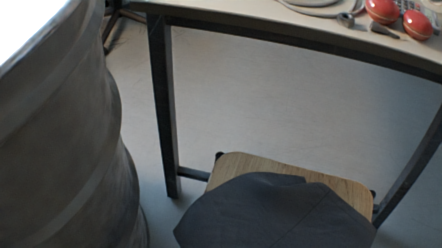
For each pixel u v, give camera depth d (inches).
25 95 15.21
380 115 60.07
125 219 31.97
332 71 67.32
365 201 27.94
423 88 66.11
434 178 50.92
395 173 51.69
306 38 25.06
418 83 67.05
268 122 57.77
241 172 29.60
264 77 65.00
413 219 45.92
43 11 17.68
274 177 29.28
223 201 27.60
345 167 52.34
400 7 26.90
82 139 21.45
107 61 66.41
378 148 55.01
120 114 27.87
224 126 56.80
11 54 13.37
